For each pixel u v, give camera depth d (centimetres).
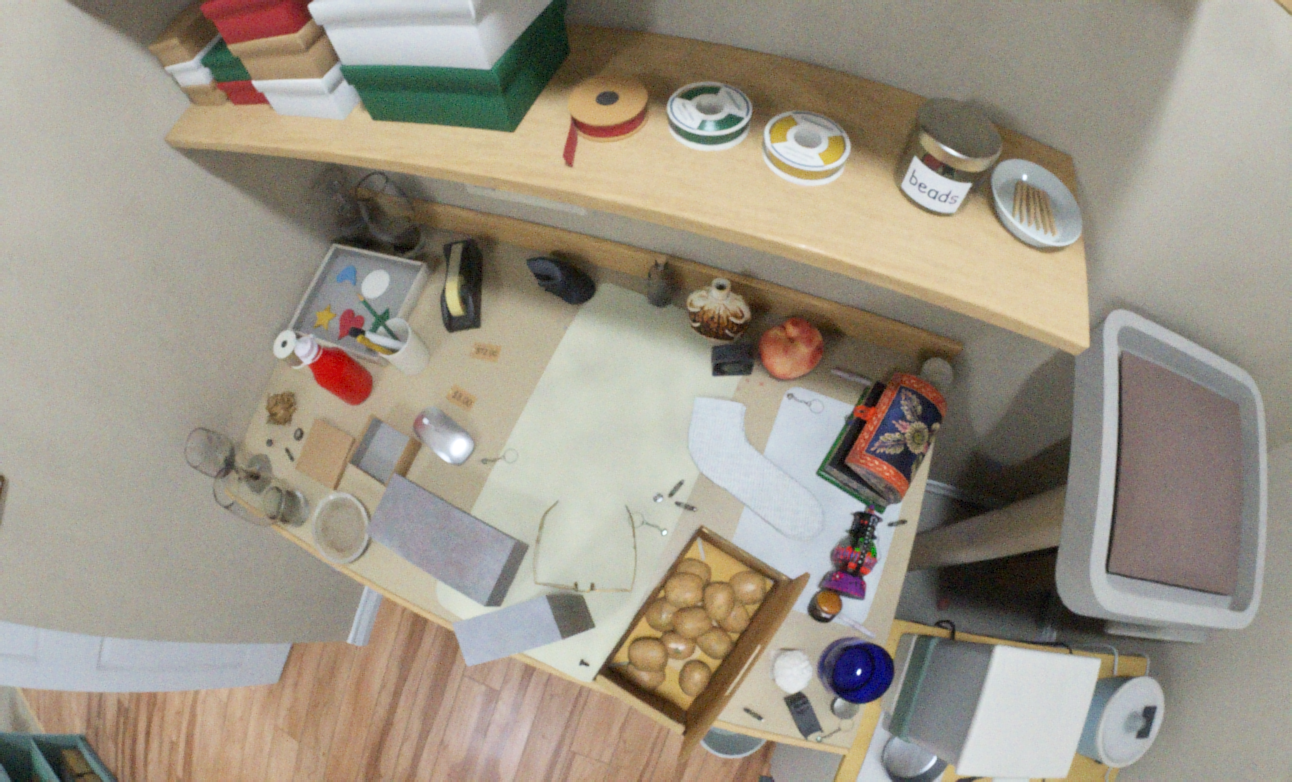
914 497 79.7
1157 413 50.0
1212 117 31.0
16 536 31.3
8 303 29.1
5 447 30.3
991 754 51.5
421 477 80.6
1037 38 34.9
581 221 85.3
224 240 67.4
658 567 76.3
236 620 83.1
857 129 43.5
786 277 82.6
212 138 46.7
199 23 38.6
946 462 130.9
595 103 41.7
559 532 77.7
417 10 31.0
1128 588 46.8
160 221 53.2
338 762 120.6
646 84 45.4
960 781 77.8
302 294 90.5
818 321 88.3
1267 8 18.6
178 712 117.7
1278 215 33.8
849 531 74.9
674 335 89.0
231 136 46.3
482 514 78.4
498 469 81.0
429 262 95.0
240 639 84.1
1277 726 40.1
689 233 80.0
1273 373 52.8
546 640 52.2
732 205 40.2
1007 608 138.4
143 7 34.4
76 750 88.3
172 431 64.3
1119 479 49.1
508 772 124.5
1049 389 84.2
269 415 81.4
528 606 53.5
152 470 60.4
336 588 120.5
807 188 40.9
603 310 90.7
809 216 39.9
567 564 76.0
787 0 41.4
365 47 35.6
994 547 90.1
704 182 41.0
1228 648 62.7
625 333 89.2
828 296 83.5
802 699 64.7
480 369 87.2
